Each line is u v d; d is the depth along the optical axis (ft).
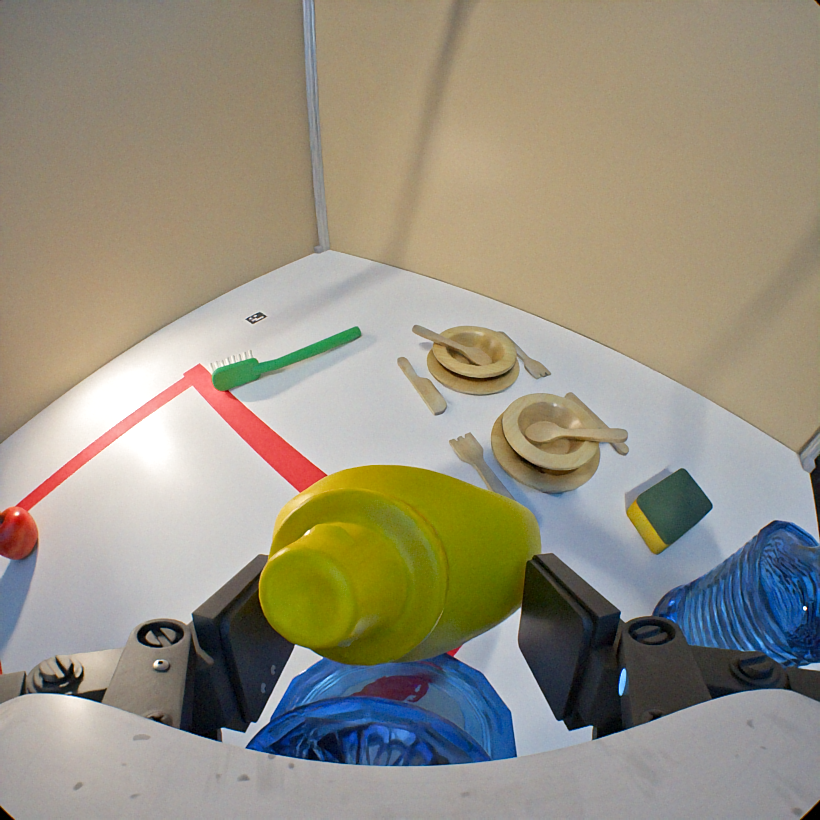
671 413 1.447
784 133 0.636
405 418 1.447
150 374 1.692
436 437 1.374
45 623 0.674
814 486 2.937
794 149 0.641
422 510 0.275
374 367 1.684
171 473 1.221
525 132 1.423
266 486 1.204
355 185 2.327
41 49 0.614
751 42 0.514
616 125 1.120
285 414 1.464
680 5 0.584
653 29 0.717
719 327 1.307
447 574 0.227
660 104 0.924
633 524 1.048
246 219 2.210
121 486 1.152
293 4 1.374
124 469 1.216
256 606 0.216
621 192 1.313
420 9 1.193
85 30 0.704
